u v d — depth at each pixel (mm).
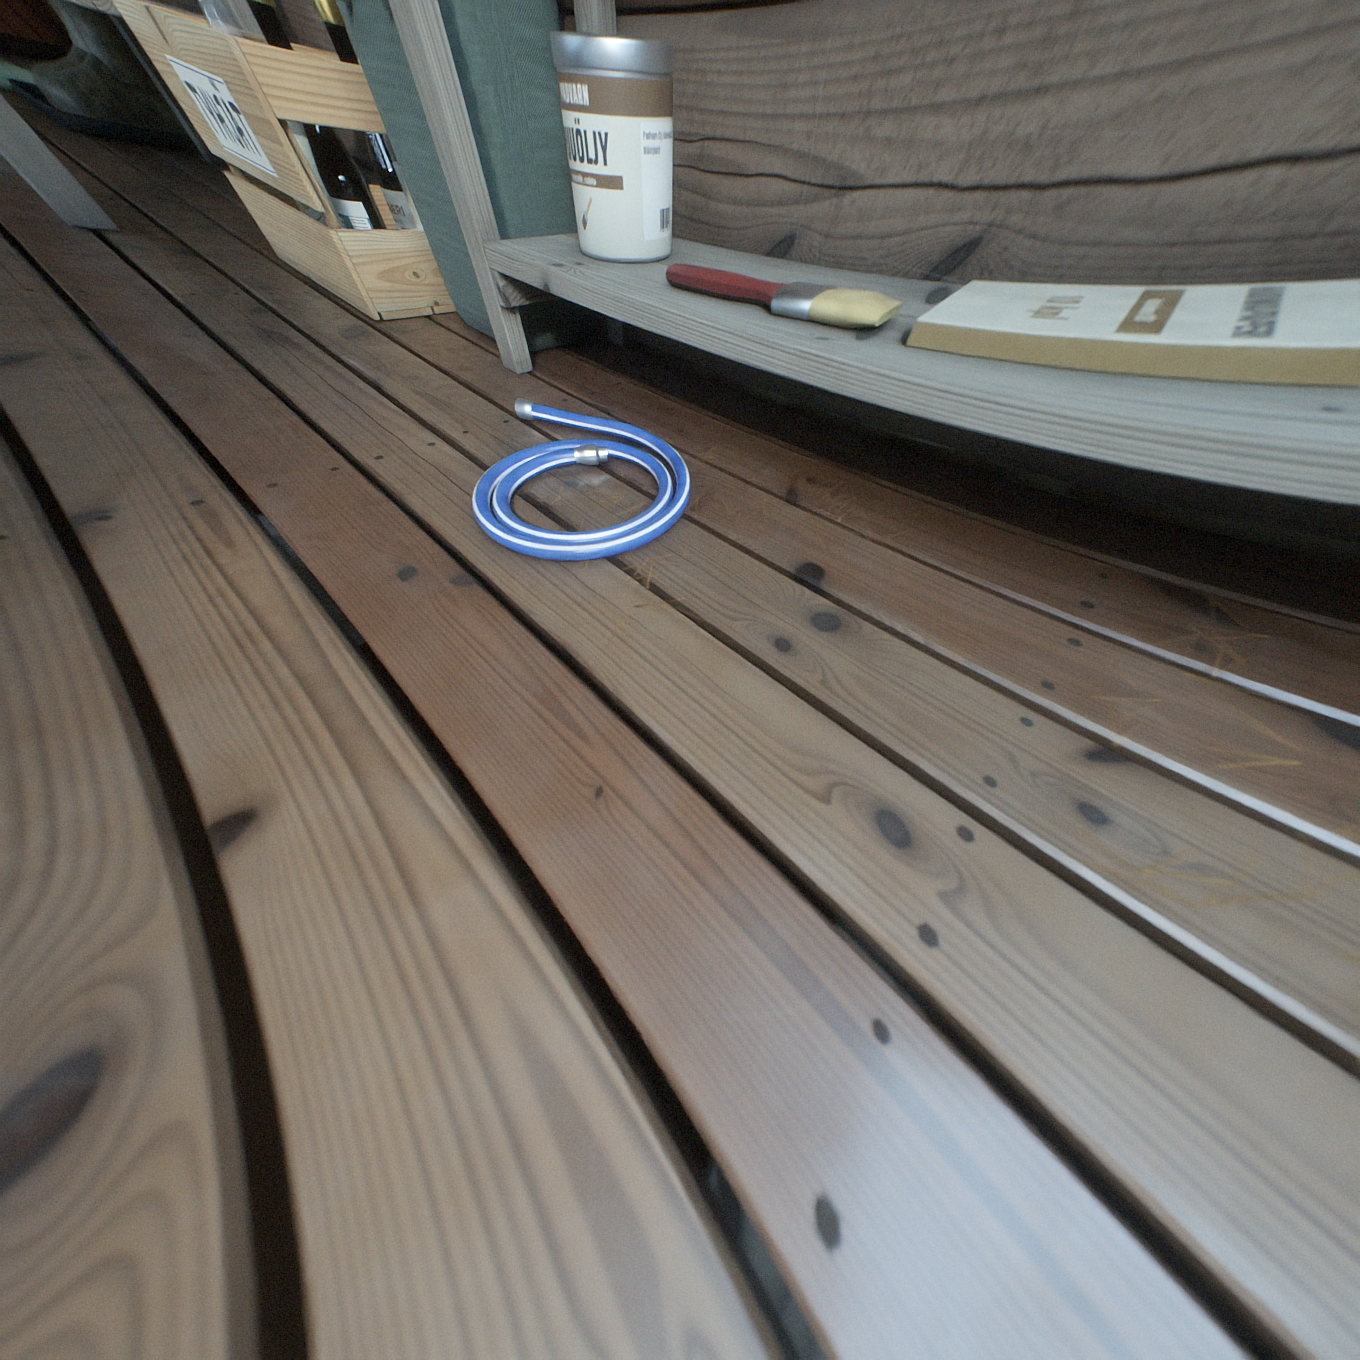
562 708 246
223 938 187
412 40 411
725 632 291
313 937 177
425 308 713
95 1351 132
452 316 727
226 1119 152
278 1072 155
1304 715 255
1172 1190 147
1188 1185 148
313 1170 143
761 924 180
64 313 583
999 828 217
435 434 495
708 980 168
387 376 556
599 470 428
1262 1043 169
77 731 235
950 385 255
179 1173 145
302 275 797
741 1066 154
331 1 655
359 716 241
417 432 465
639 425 500
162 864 195
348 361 580
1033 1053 161
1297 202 299
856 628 292
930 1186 142
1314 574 329
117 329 571
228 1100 154
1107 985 174
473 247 500
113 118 1322
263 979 170
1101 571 333
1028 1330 132
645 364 628
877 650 279
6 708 243
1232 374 235
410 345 631
